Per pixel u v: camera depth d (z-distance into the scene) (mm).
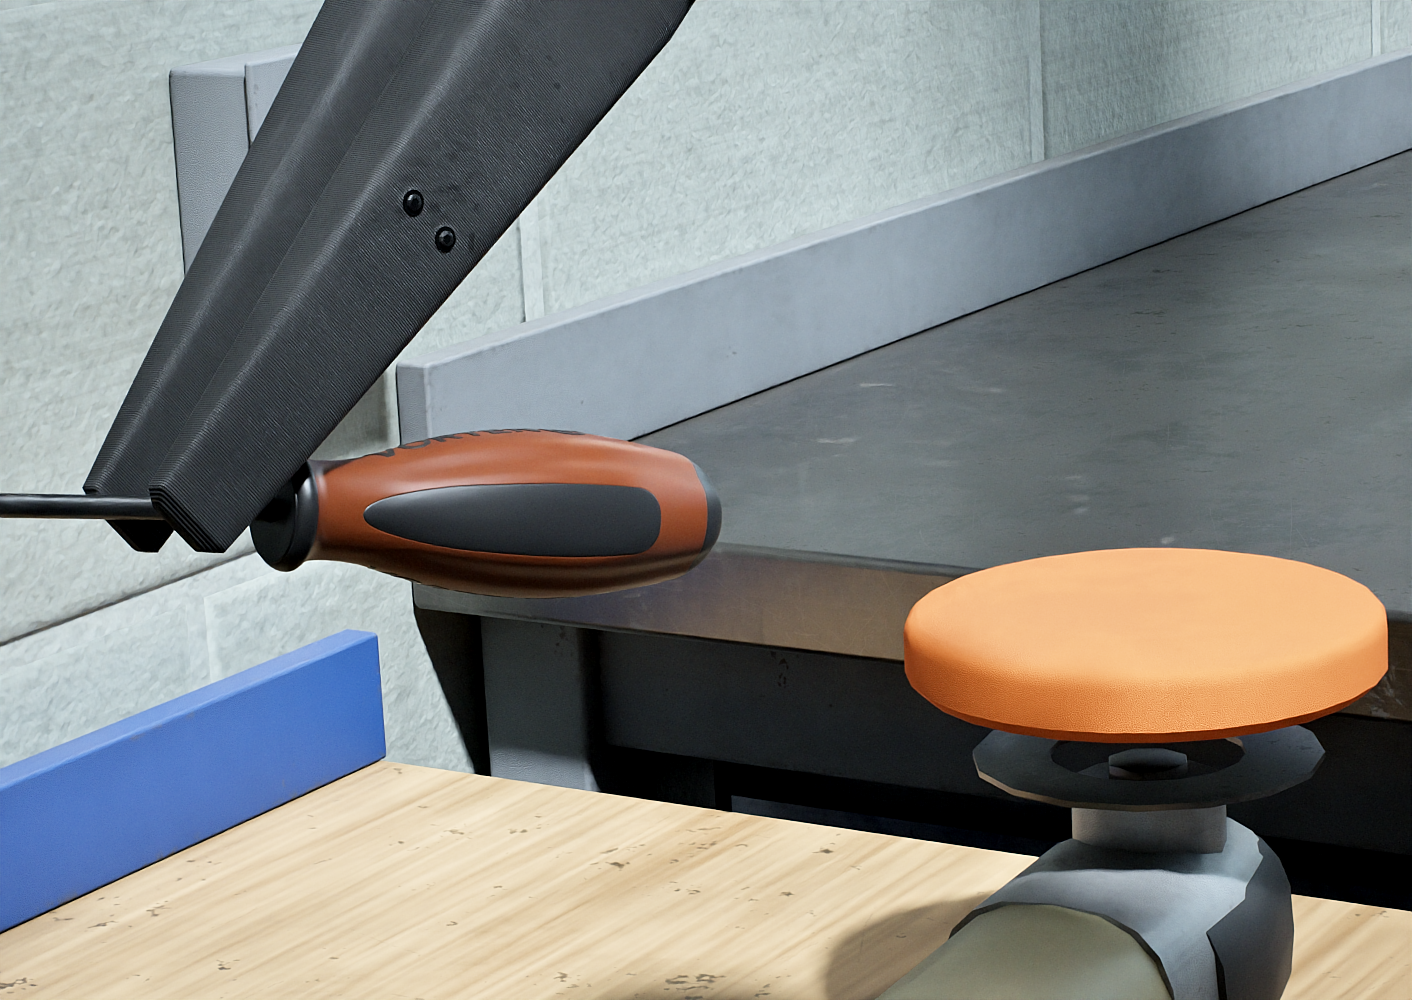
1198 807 1007
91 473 532
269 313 530
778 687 1425
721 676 1439
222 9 1341
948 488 1446
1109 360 1678
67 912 1252
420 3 574
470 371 1458
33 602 1280
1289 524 1361
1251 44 2099
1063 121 1909
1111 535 1359
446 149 544
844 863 1260
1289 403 1567
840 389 1645
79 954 1210
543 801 1345
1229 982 1016
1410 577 1278
